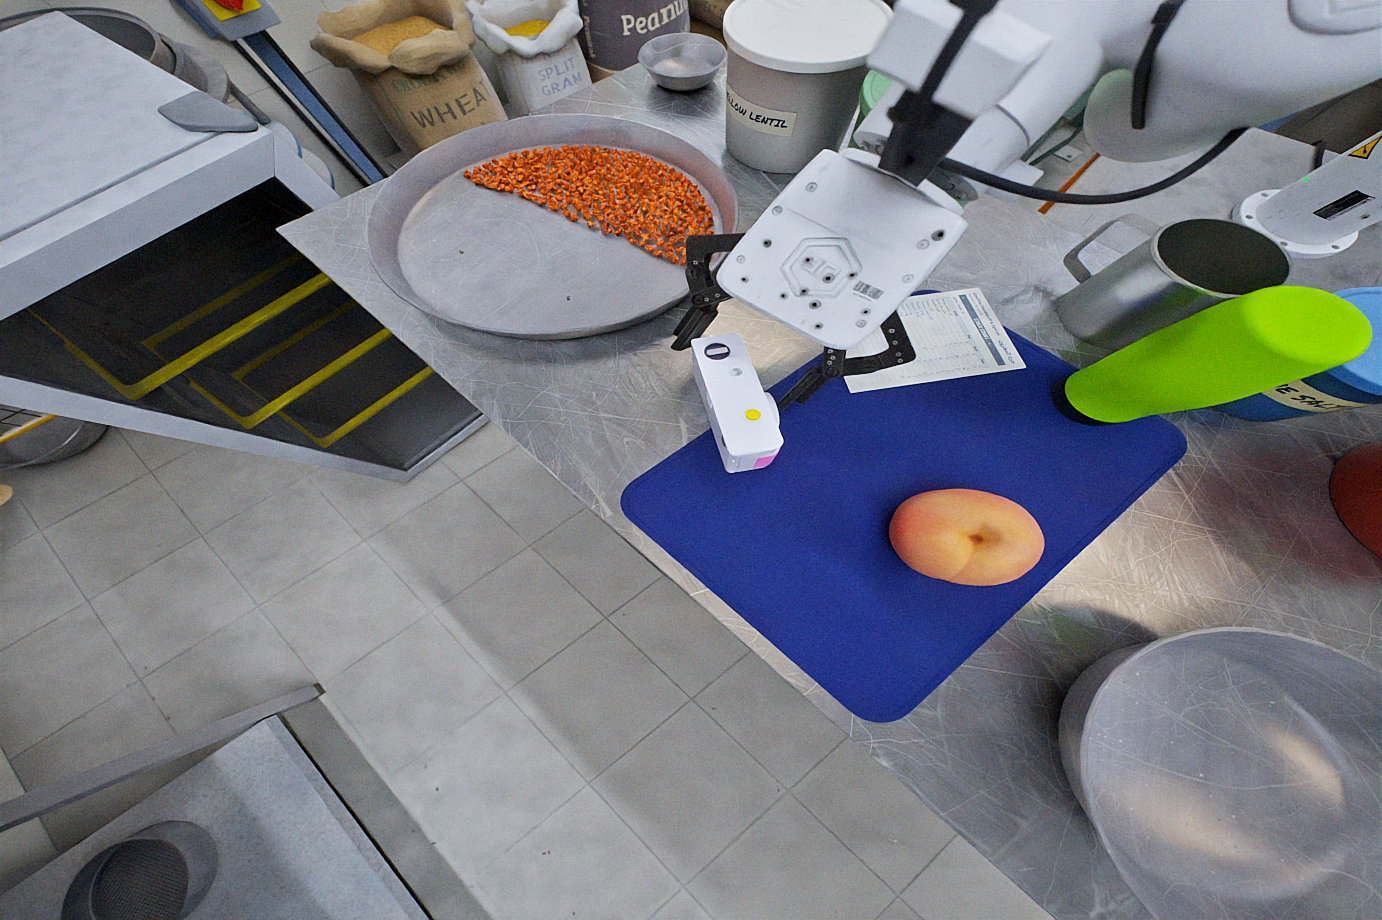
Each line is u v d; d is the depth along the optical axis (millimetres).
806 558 318
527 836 939
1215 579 313
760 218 244
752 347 382
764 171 455
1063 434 349
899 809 949
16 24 837
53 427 1277
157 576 1131
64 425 1279
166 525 1176
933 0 110
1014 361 371
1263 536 323
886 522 327
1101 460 342
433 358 381
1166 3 151
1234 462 343
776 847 929
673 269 411
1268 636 248
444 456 1237
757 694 1027
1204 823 264
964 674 293
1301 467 341
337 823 822
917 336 381
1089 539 321
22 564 1144
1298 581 312
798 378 369
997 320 386
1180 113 182
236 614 1097
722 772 975
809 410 358
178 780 848
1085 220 537
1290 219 497
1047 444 347
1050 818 266
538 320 393
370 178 1095
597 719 1012
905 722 284
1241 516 328
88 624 1092
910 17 107
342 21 1089
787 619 304
